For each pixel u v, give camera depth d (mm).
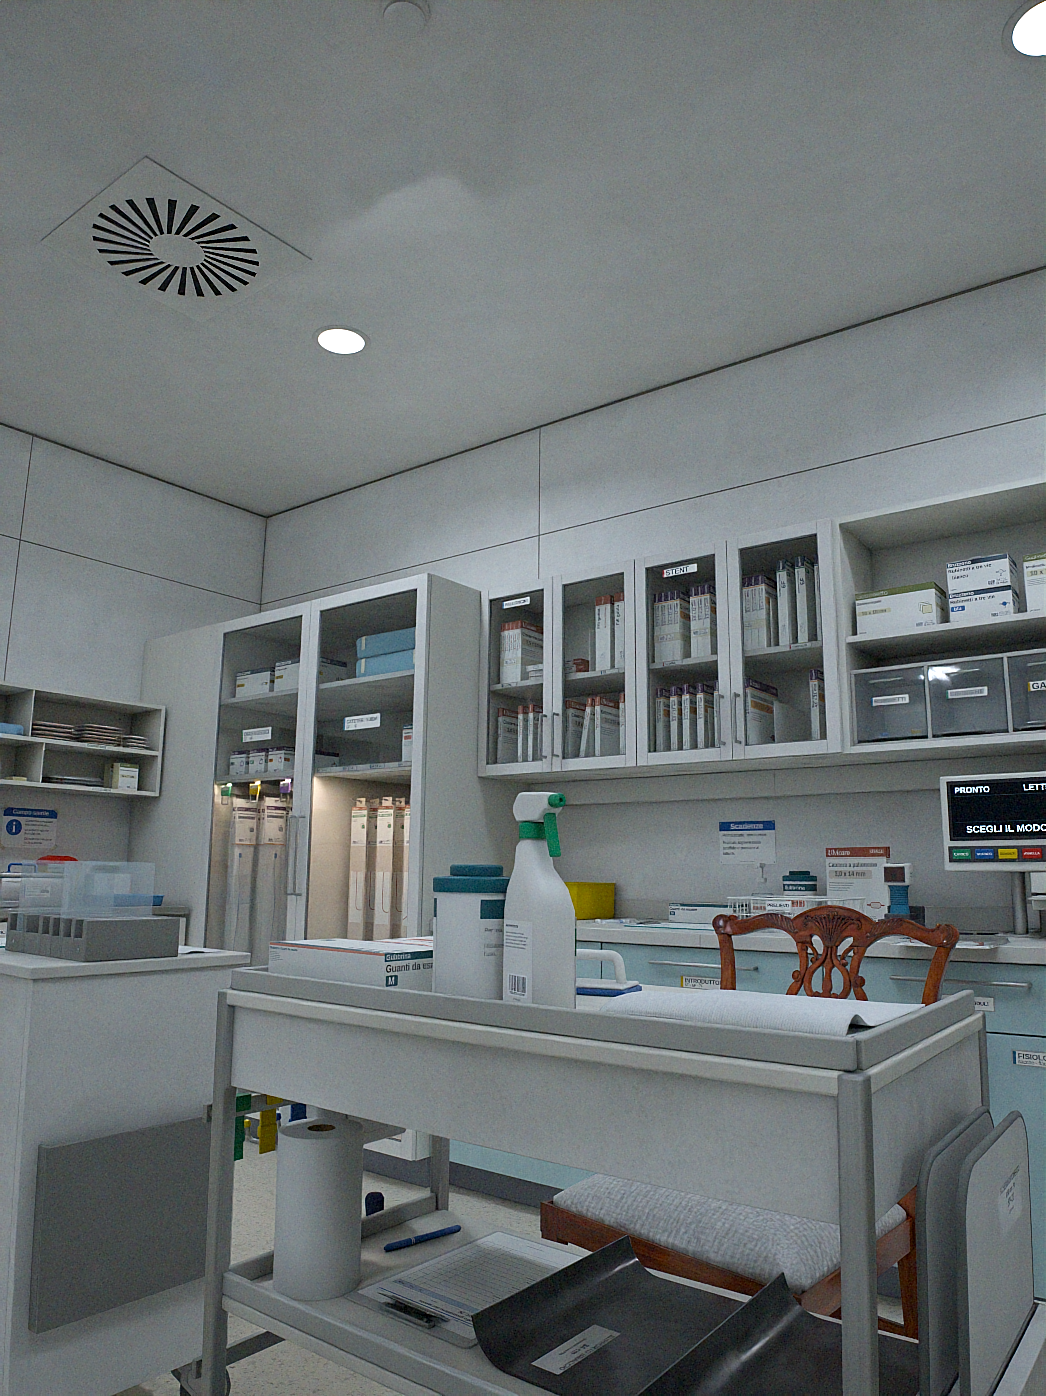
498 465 4339
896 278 3115
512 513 4244
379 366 3730
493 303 3302
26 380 3823
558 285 3194
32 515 4272
